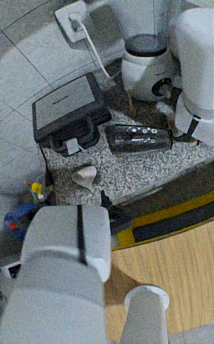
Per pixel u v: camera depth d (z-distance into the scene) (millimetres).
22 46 296
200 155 363
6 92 427
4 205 1267
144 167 396
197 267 296
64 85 401
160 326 174
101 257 117
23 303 54
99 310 72
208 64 84
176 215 961
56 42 338
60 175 452
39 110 405
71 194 432
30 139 772
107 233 150
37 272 78
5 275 457
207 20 56
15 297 59
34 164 1059
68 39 343
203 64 88
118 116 441
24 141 762
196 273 293
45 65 407
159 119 408
